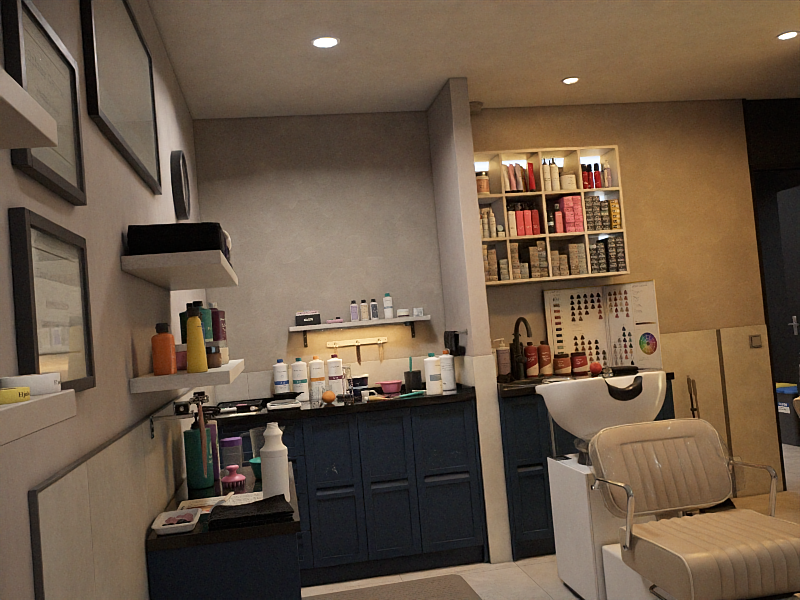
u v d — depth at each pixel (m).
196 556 1.928
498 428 3.995
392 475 3.902
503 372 4.529
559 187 4.506
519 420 4.002
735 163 4.974
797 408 3.117
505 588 3.584
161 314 2.575
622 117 4.861
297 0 2.959
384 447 3.909
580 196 4.514
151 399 2.237
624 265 4.538
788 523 2.574
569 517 3.371
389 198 4.586
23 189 1.195
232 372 2.079
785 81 4.688
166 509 2.239
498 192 4.500
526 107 4.758
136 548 1.799
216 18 3.061
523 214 4.456
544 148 4.764
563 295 4.686
